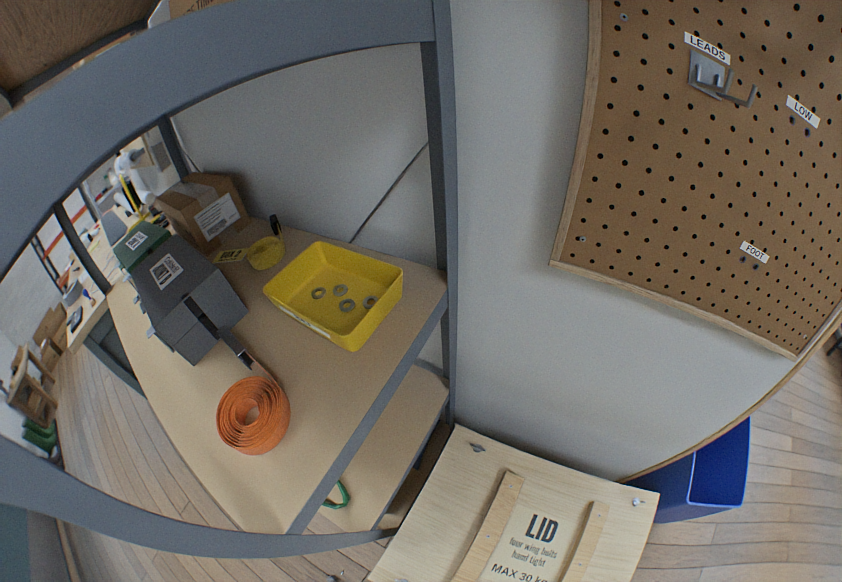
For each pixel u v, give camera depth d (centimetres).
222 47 7.6
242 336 40.1
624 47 15.0
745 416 30.3
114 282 60.5
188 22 5.5
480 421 91.2
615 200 25.3
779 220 13.2
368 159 40.4
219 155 59.1
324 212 54.5
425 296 42.5
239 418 29.5
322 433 29.6
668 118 16.9
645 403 45.5
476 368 67.2
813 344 13.8
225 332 36.7
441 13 18.8
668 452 51.9
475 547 48.7
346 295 43.7
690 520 61.5
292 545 23.1
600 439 62.9
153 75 5.7
